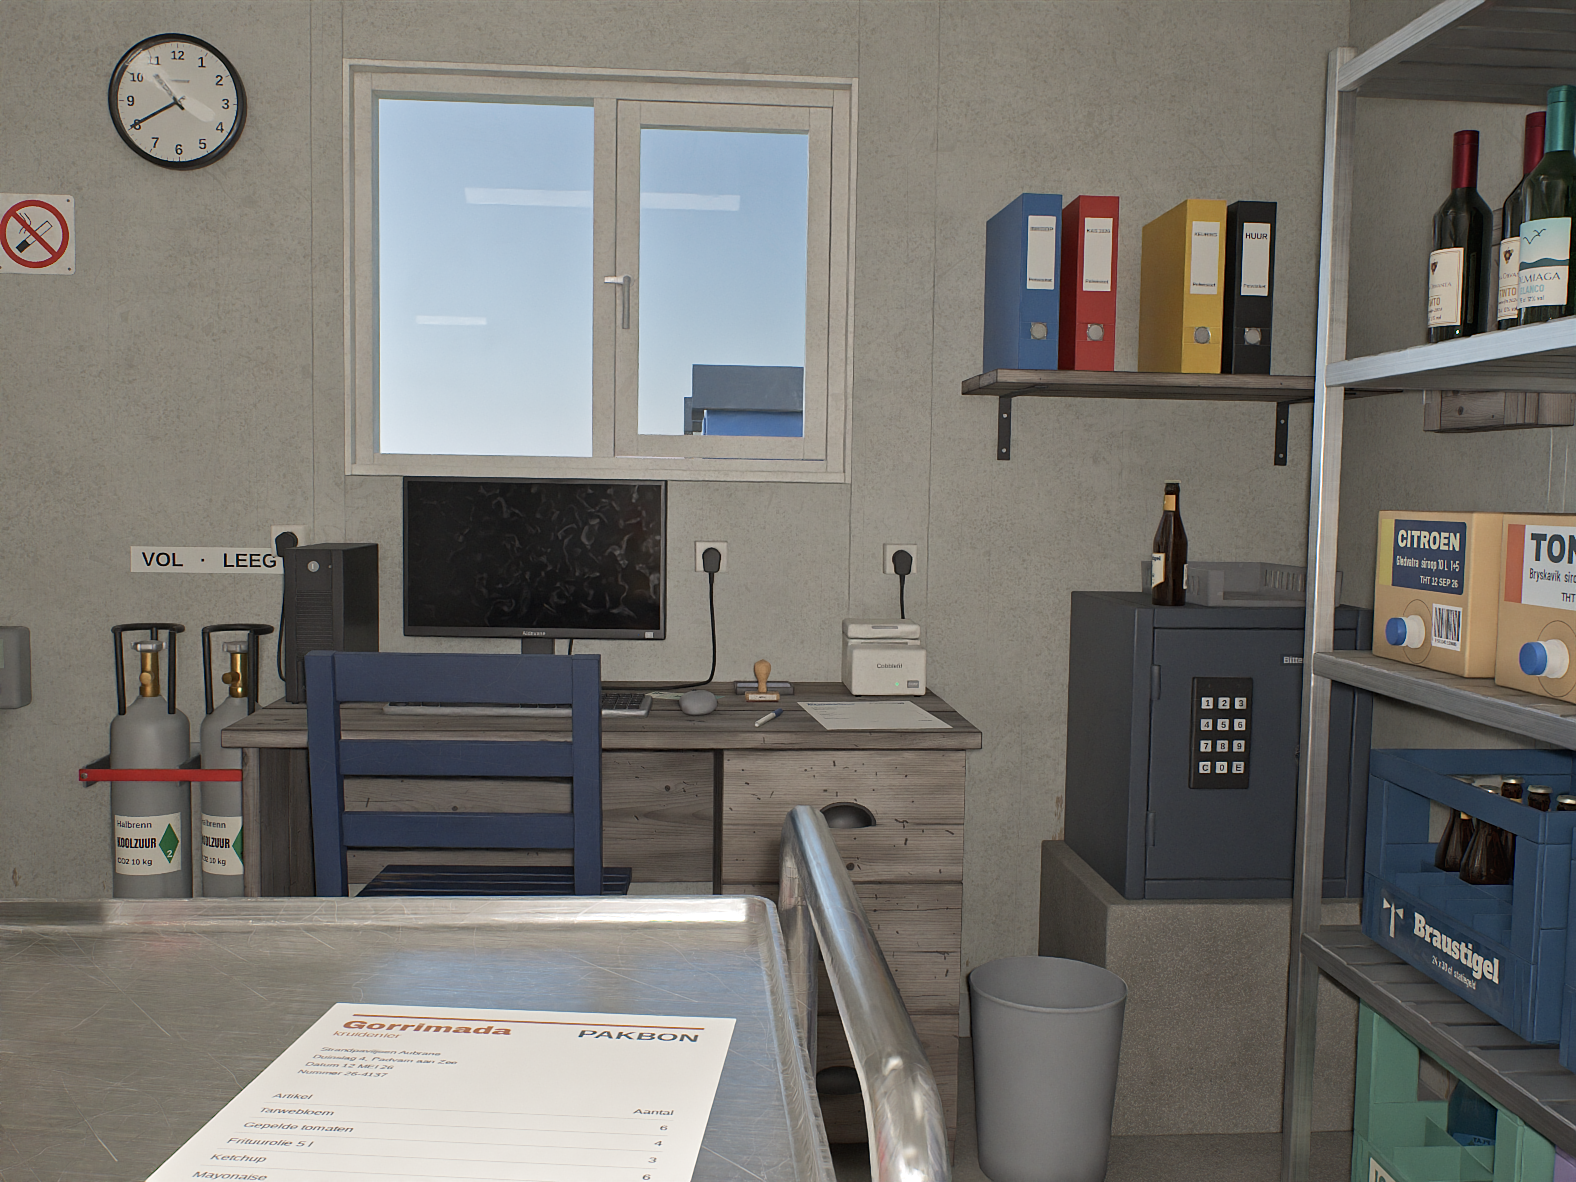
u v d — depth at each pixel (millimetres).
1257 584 2901
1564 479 2179
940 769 2340
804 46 2823
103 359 2763
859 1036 494
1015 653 2948
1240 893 2553
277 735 2232
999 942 2992
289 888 2452
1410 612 1859
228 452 2795
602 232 2863
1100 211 2596
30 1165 567
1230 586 2895
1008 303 2677
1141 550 2952
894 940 2355
